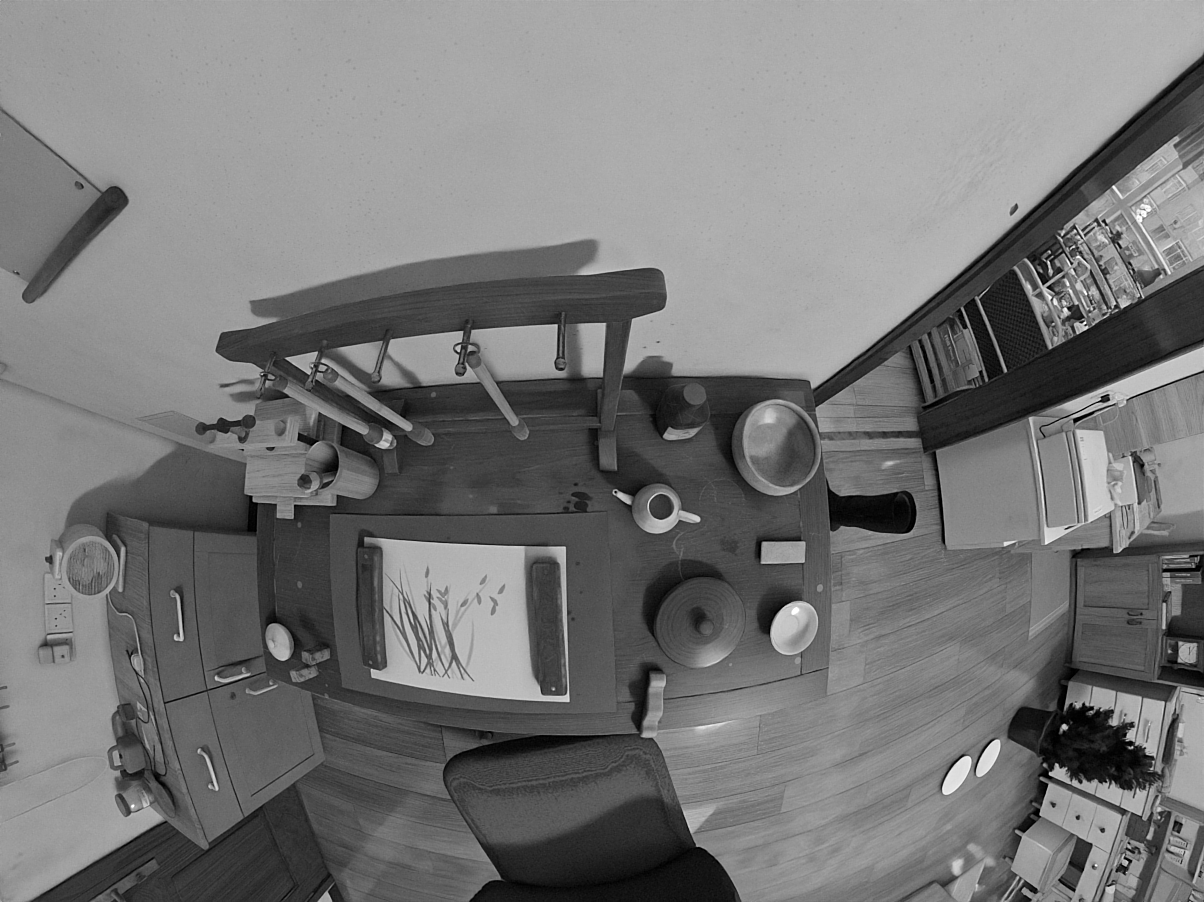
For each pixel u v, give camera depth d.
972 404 1.041
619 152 0.211
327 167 0.178
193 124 0.089
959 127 0.118
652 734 0.451
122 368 0.313
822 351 0.503
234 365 0.423
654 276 0.228
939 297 0.315
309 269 0.279
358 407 0.443
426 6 0.089
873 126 0.150
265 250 0.234
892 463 1.351
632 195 0.252
